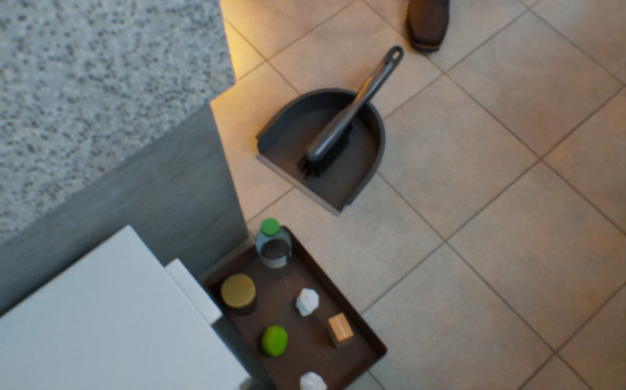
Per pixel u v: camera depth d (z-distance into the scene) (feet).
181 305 2.457
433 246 3.975
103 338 2.403
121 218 2.666
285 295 3.827
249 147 4.272
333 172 4.184
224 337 3.732
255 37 4.663
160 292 2.479
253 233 4.010
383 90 4.468
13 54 1.587
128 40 1.836
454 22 4.725
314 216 4.060
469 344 3.718
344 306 3.733
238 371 2.352
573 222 4.046
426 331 3.750
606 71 4.541
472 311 3.801
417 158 4.239
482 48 4.625
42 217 2.262
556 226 4.034
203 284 3.633
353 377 3.623
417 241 3.989
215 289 3.838
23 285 2.524
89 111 1.954
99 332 2.412
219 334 3.740
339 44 4.637
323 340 3.713
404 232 4.015
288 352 3.683
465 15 4.754
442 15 4.496
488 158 4.240
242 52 4.605
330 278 3.651
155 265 2.526
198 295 2.477
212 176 2.966
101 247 2.557
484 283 3.875
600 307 3.813
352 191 4.125
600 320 3.779
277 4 4.795
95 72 1.841
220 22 2.073
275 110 4.397
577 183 4.163
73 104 1.879
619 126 4.348
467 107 4.410
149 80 2.044
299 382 3.612
